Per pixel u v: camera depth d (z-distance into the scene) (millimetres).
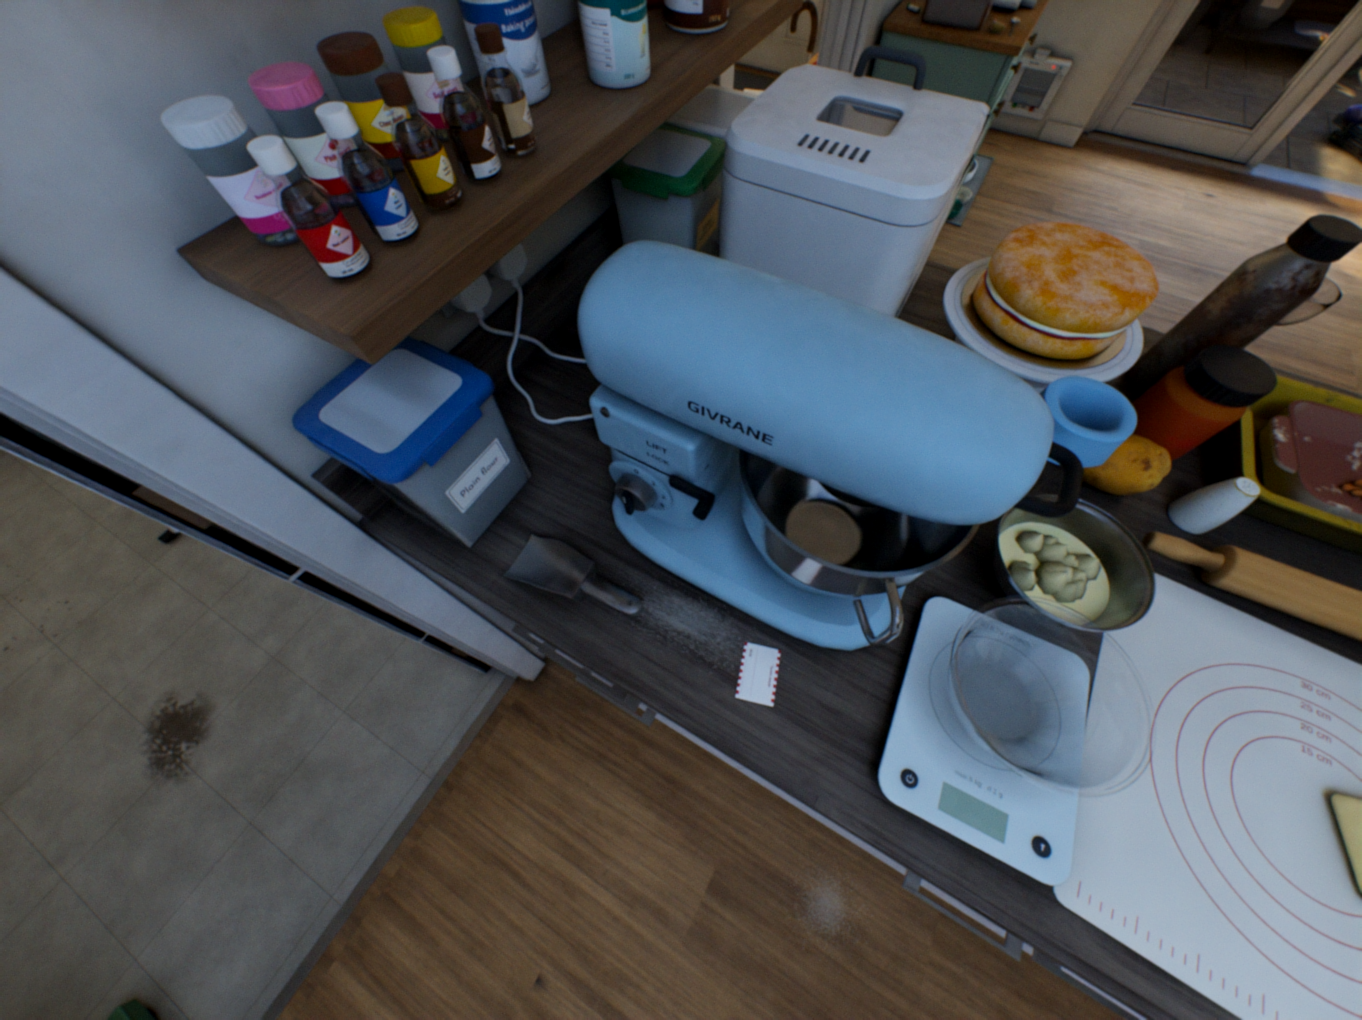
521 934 1136
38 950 1127
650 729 1346
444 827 1239
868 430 327
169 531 1624
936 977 1095
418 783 1286
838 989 1087
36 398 341
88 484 483
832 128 551
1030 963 1106
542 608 585
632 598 557
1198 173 2698
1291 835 470
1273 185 2636
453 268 378
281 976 1103
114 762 1315
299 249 378
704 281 371
